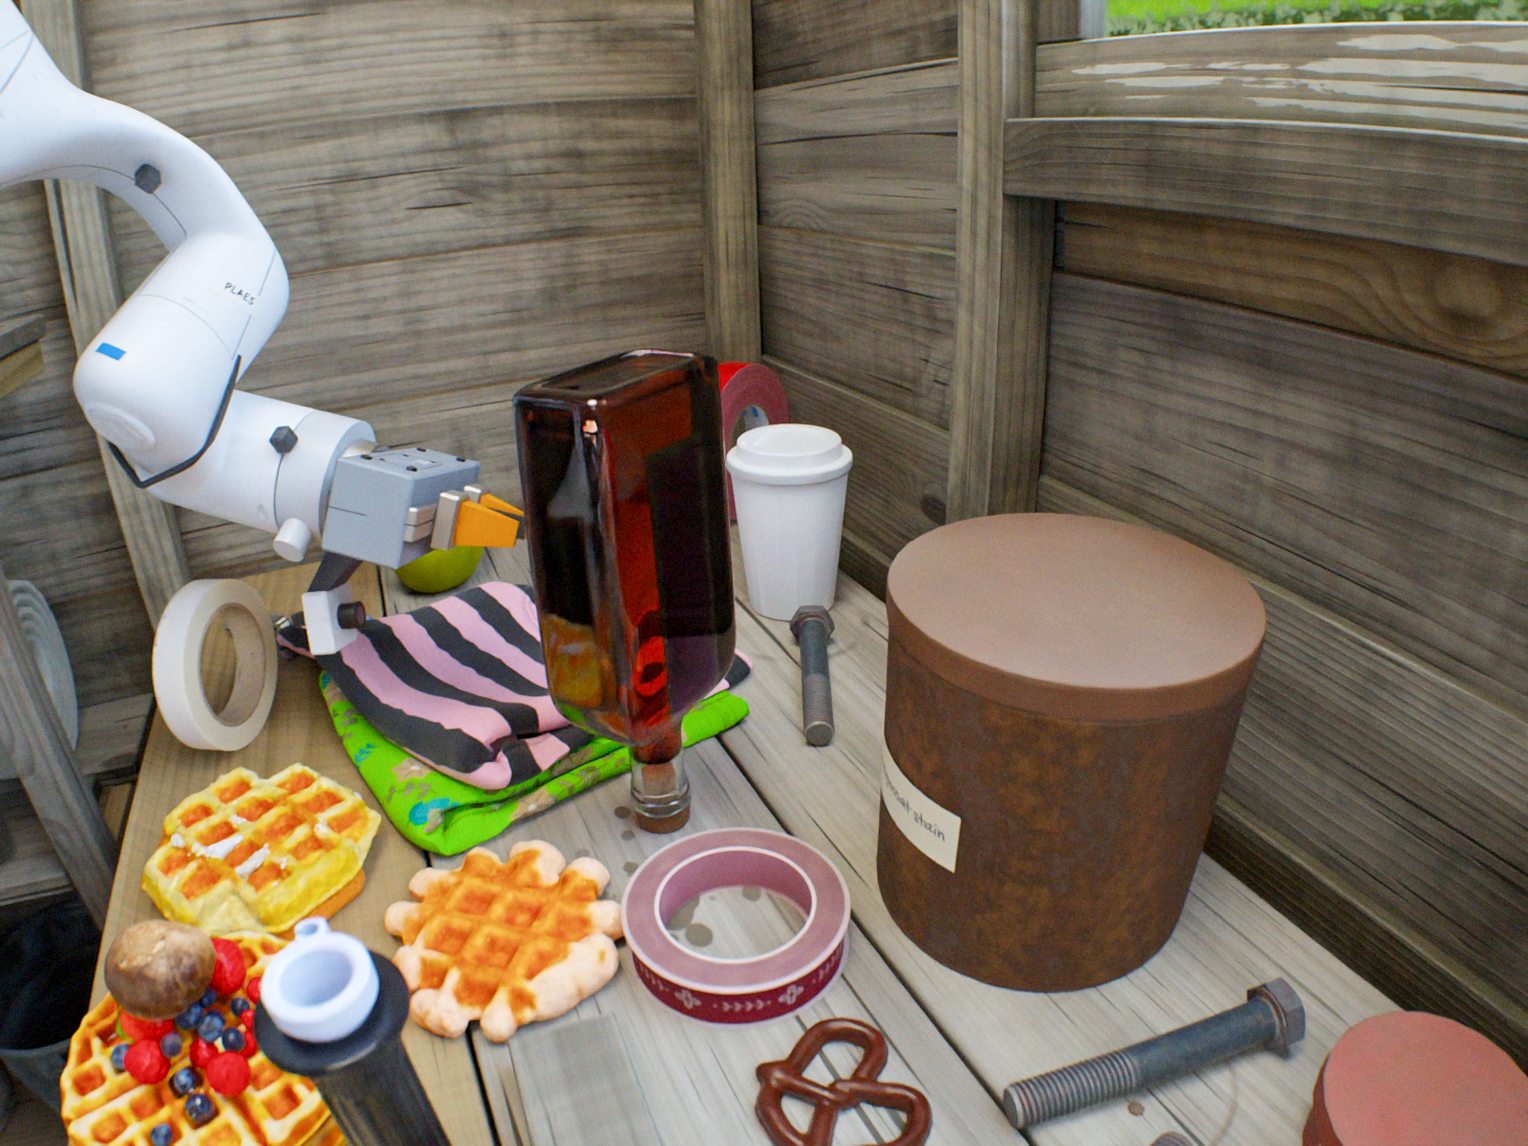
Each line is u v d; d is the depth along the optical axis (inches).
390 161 29.89
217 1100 11.01
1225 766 13.78
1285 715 17.16
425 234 31.64
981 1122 12.24
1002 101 18.59
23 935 29.29
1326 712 16.13
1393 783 14.85
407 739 19.77
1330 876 16.48
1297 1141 11.12
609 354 36.61
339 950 9.21
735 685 24.16
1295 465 15.96
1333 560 15.63
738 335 36.54
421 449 20.69
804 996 14.45
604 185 33.77
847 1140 12.12
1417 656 14.23
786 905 16.81
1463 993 13.43
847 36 26.71
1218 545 18.36
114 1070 11.24
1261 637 12.72
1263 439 16.53
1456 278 12.11
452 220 31.85
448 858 18.00
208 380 15.93
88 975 31.65
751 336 36.80
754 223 34.99
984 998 14.50
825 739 21.40
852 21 26.20
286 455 17.63
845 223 29.66
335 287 30.67
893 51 24.83
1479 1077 9.98
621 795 19.99
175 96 25.78
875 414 30.04
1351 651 15.30
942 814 14.04
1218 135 13.80
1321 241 14.30
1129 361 19.40
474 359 34.23
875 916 16.47
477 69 30.04
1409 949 14.56
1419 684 13.99
